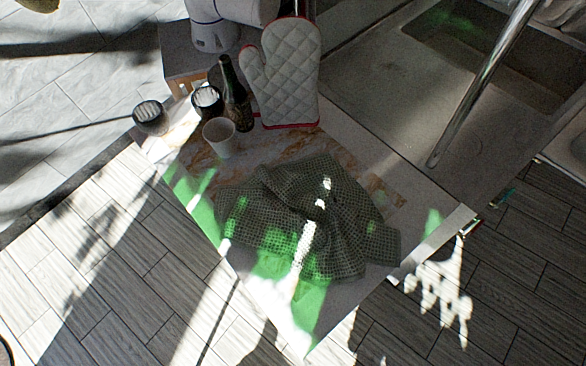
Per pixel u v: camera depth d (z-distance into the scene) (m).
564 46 0.983
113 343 1.488
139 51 1.771
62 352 1.483
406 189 0.767
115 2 1.540
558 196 1.707
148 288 1.601
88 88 1.659
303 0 0.747
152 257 1.677
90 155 1.878
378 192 0.767
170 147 0.868
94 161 1.916
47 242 1.754
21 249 1.743
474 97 0.574
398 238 0.705
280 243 0.700
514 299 1.477
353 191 0.737
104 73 1.683
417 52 0.990
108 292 1.603
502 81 1.125
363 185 0.778
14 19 1.279
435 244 0.948
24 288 1.638
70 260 1.696
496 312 1.458
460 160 0.796
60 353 1.481
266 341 1.454
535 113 0.852
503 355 1.374
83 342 1.498
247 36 1.314
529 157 0.789
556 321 1.424
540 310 1.449
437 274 1.551
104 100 1.763
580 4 1.046
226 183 0.804
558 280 1.505
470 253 1.592
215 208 0.767
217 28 1.210
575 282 1.497
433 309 1.477
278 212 0.723
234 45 1.288
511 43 0.475
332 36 1.049
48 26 1.380
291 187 0.746
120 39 1.653
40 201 1.781
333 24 1.078
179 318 1.524
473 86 0.561
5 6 1.237
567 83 1.037
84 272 1.660
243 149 0.851
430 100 0.895
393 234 0.707
